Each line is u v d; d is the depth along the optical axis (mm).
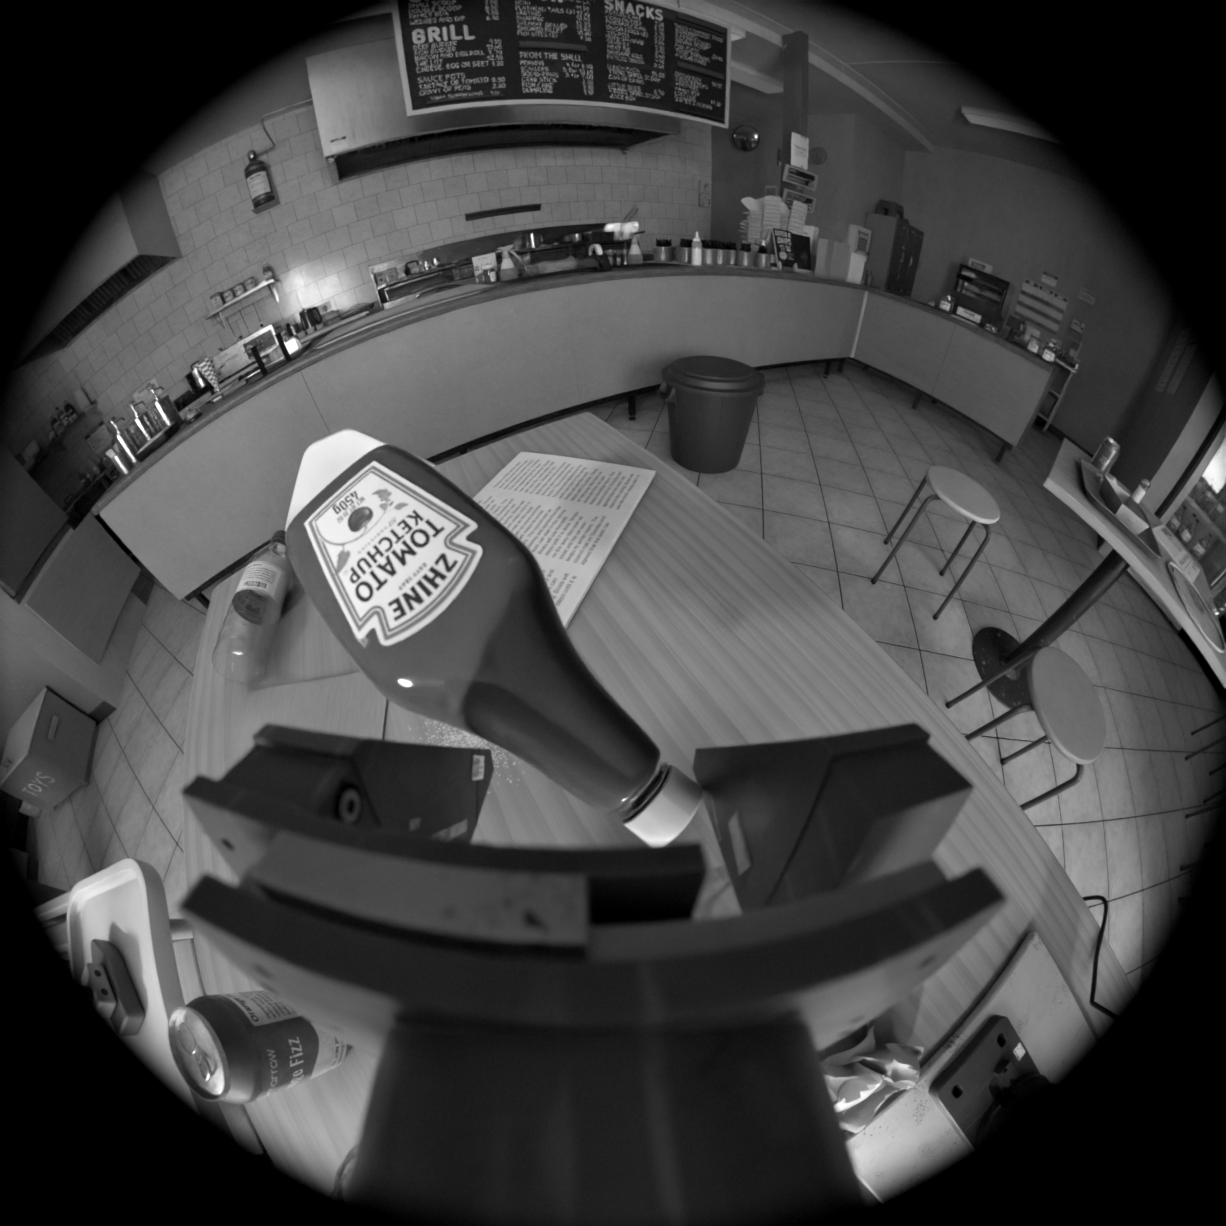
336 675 311
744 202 1684
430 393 1414
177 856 688
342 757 52
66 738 691
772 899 69
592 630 327
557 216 2623
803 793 64
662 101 1090
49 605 675
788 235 1740
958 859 178
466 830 104
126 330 1097
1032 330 1993
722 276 1609
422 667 120
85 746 808
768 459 1811
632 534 398
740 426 1522
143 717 1030
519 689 123
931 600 1206
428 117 1077
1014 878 154
